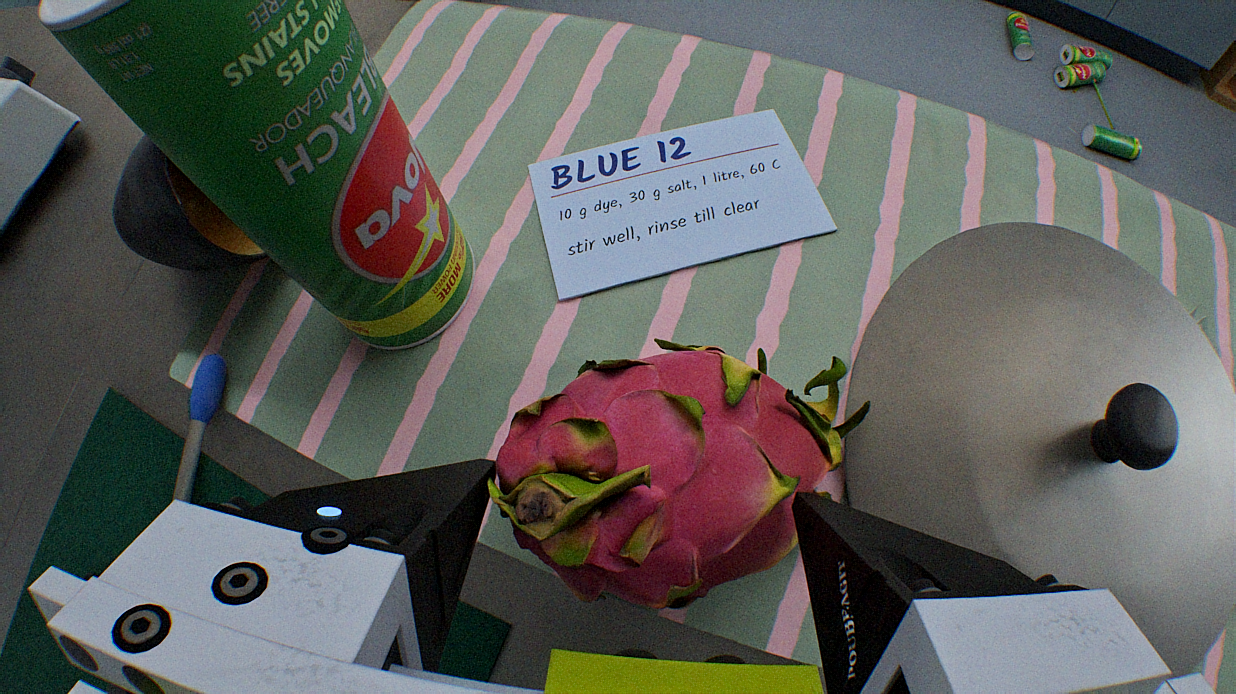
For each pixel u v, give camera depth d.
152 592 0.062
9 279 0.293
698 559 0.133
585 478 0.127
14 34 0.467
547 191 0.267
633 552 0.122
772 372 0.227
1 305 0.284
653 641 0.192
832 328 0.232
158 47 0.094
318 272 0.180
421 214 0.195
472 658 0.189
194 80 0.104
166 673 0.051
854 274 0.240
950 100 1.429
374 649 0.067
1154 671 0.059
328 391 0.238
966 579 0.088
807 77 0.285
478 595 0.202
